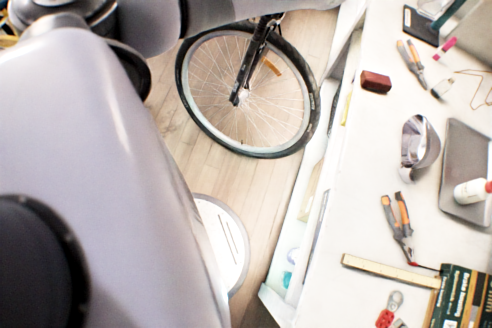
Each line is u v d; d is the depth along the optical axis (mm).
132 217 112
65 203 110
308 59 1765
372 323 632
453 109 810
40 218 101
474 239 706
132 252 108
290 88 1698
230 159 1559
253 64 1179
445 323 598
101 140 118
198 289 121
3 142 114
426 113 794
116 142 120
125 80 143
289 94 1687
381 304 645
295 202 1425
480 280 632
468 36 820
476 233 711
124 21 227
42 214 106
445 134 782
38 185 111
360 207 703
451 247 695
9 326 60
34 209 107
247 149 1492
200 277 128
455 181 741
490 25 737
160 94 1624
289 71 1729
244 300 1382
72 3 187
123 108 129
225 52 1729
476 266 686
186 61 1254
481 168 762
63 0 183
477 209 726
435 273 674
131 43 253
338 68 1533
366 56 825
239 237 1207
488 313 609
